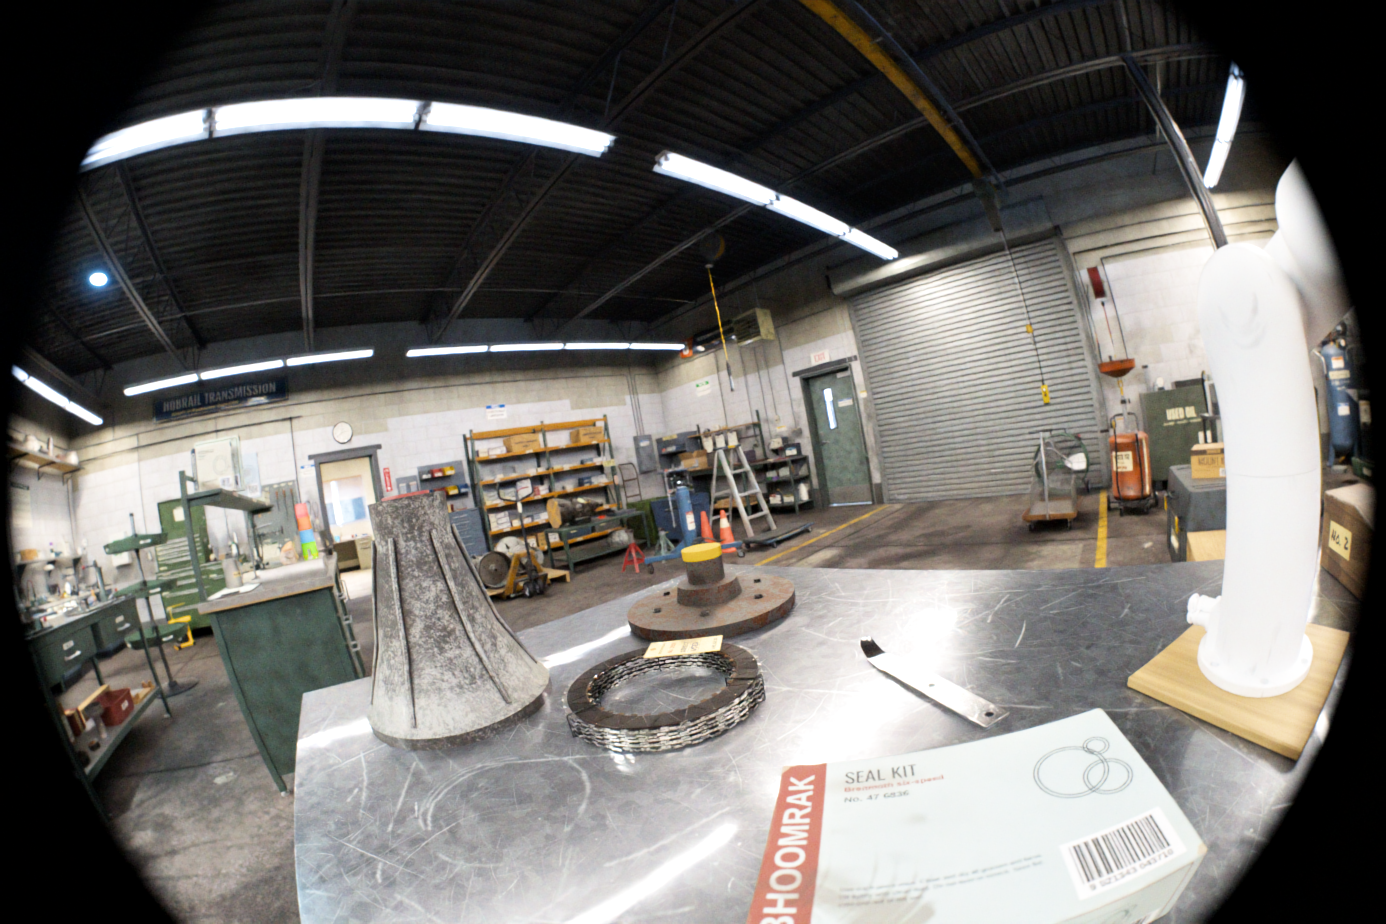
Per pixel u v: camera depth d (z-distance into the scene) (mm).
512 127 2162
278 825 1013
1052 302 4321
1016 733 207
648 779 323
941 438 5766
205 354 4334
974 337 5179
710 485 9217
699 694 459
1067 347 4305
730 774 315
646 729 365
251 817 999
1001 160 4193
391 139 2721
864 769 224
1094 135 3175
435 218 4143
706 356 8741
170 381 3206
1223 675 168
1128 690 243
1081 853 106
